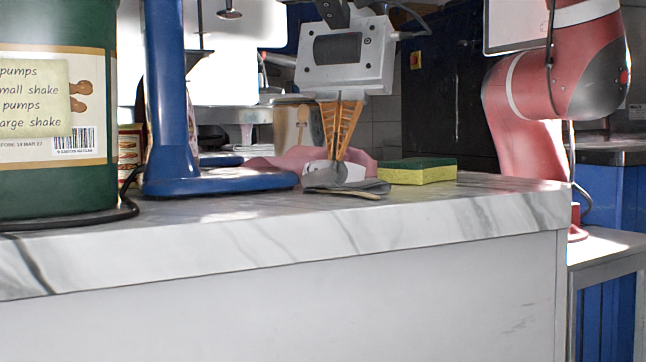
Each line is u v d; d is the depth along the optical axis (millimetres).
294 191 619
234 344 475
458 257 559
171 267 428
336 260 506
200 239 435
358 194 547
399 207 503
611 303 1529
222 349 471
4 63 441
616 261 1014
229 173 621
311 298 499
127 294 436
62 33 460
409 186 638
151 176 579
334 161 592
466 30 2070
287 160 701
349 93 596
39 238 391
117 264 412
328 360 512
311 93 621
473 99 2058
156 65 580
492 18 1195
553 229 580
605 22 854
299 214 466
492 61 1944
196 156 846
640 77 2113
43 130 459
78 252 401
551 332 619
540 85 957
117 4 515
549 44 883
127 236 413
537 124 1089
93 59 478
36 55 452
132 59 1122
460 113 2138
